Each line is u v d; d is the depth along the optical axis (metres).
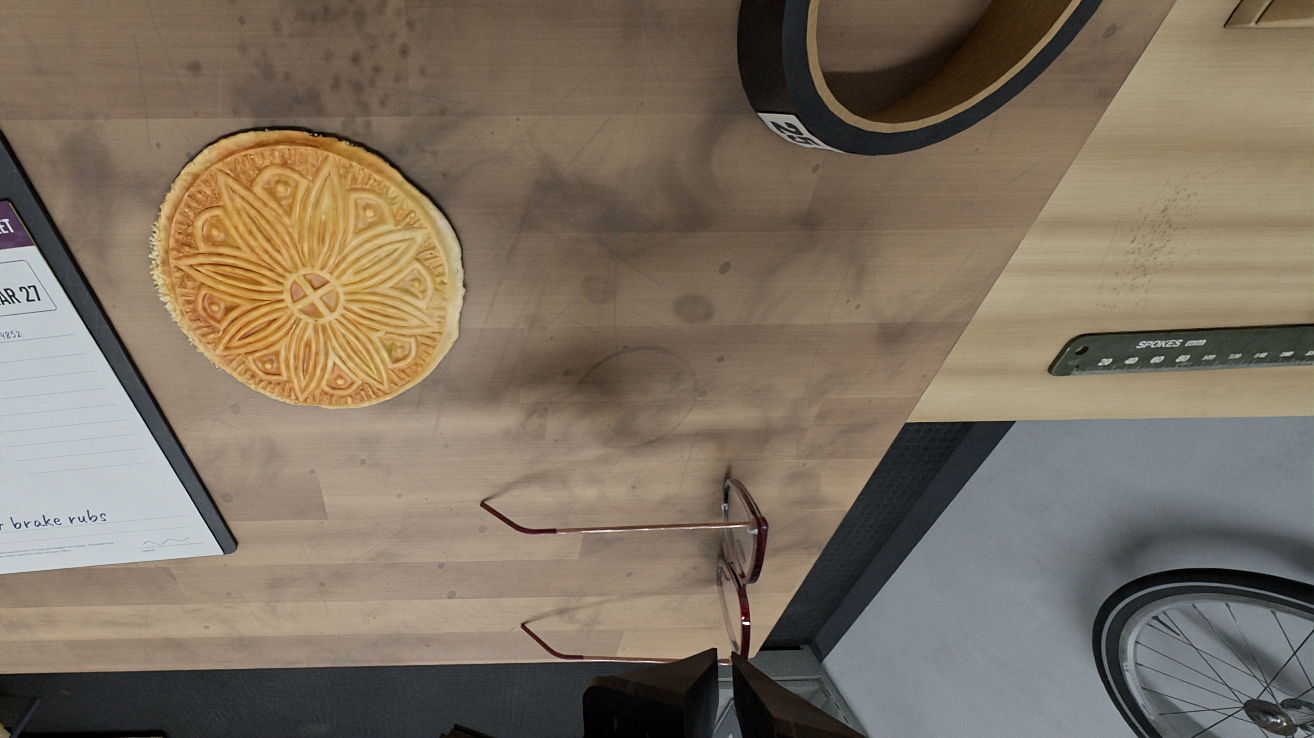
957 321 0.212
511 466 0.256
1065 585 1.195
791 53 0.136
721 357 0.220
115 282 0.195
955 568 1.459
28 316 0.198
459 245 0.187
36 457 0.241
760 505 0.276
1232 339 0.353
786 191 0.180
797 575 0.314
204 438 0.241
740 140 0.170
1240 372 0.374
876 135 0.148
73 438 0.235
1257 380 0.379
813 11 0.130
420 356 0.214
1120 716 1.099
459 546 0.292
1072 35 0.134
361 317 0.202
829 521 0.285
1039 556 1.247
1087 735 1.157
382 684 2.204
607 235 0.188
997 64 0.143
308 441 0.244
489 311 0.205
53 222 0.181
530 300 0.203
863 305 0.207
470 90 0.160
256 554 0.292
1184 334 0.350
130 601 0.317
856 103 0.164
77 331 0.202
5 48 0.152
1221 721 0.882
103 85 0.158
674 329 0.212
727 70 0.158
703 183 0.178
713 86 0.161
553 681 2.216
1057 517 1.209
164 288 0.194
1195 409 0.394
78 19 0.148
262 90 0.159
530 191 0.178
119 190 0.176
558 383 0.226
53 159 0.170
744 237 0.189
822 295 0.204
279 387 0.221
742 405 0.236
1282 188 0.297
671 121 0.166
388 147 0.169
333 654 0.359
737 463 0.257
